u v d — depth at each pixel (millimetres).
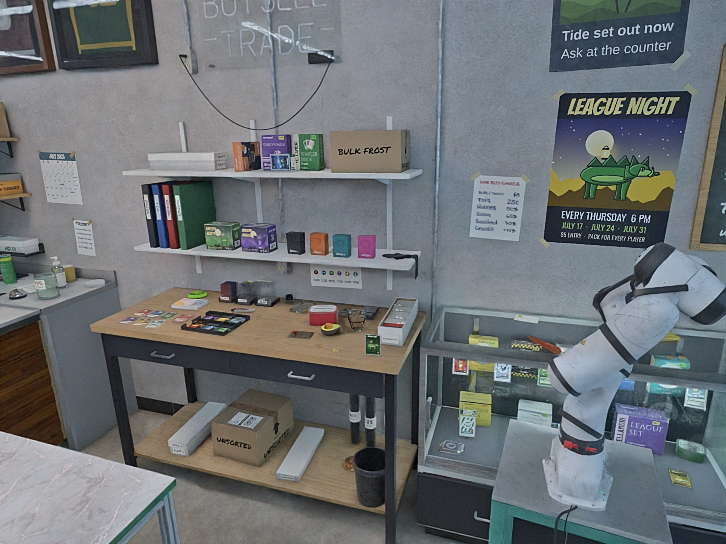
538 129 1942
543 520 1246
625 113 1830
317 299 2485
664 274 1071
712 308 1030
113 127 2591
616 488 1302
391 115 2110
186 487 2427
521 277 2126
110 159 2656
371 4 2011
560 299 2099
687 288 1044
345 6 2045
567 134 1911
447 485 1939
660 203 1876
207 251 2273
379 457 2152
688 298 1052
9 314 2361
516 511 1272
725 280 1880
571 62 1840
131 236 2760
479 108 1990
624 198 1910
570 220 1995
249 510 2271
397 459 2370
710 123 1753
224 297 2471
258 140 2344
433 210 2167
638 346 1104
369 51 2065
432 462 1975
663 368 1649
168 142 2508
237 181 2443
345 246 2099
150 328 2158
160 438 2567
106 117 2588
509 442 1502
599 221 1962
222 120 2375
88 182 2750
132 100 2507
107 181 2705
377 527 2161
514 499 1269
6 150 2881
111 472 1320
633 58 1775
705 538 1665
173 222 2287
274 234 2252
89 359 2738
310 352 1893
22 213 2983
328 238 2172
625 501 1256
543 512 1237
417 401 2408
